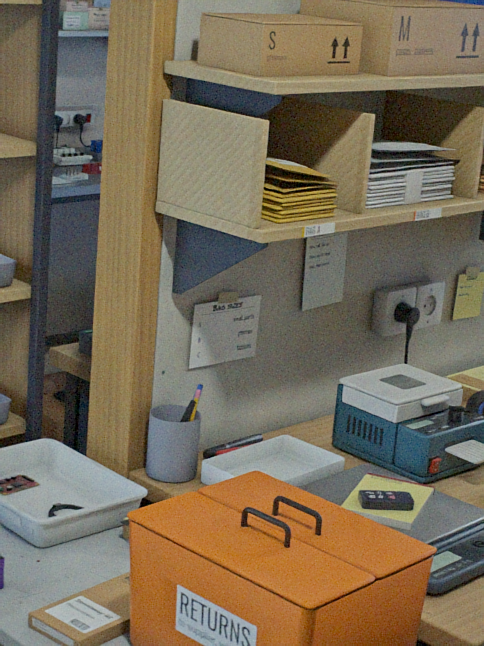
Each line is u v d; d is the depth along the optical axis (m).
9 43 2.174
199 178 1.980
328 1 2.088
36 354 2.223
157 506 1.705
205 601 1.606
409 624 1.655
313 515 1.659
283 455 2.271
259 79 1.870
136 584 1.692
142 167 2.034
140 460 2.180
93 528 2.016
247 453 2.210
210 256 2.054
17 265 2.243
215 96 1.999
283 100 2.149
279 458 2.257
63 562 1.930
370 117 2.032
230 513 1.702
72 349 3.056
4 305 2.285
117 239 2.098
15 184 2.216
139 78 2.011
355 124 2.053
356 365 2.516
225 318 2.227
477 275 2.710
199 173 1.979
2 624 1.751
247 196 1.917
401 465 2.214
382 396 2.226
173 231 2.105
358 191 2.068
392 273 2.523
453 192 2.295
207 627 1.612
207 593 1.601
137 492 2.074
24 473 2.204
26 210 2.205
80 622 1.732
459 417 2.239
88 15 4.828
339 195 2.095
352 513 1.732
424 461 2.181
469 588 1.865
